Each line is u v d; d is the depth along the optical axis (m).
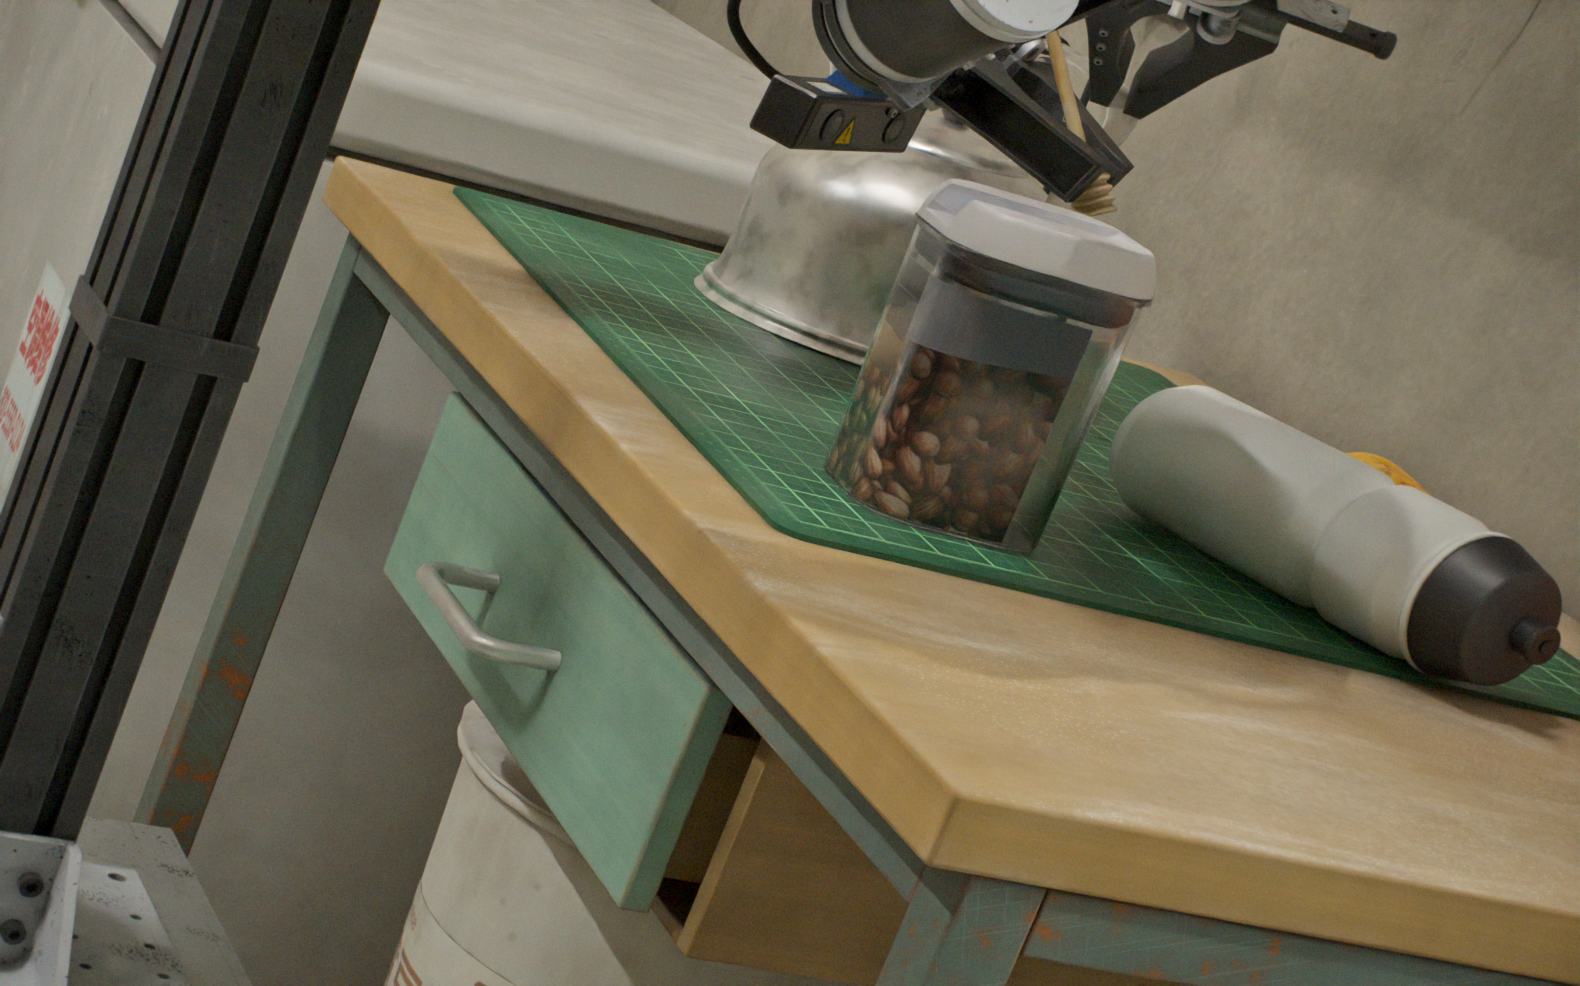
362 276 1.857
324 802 2.080
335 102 1.369
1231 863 1.149
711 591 1.306
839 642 1.232
